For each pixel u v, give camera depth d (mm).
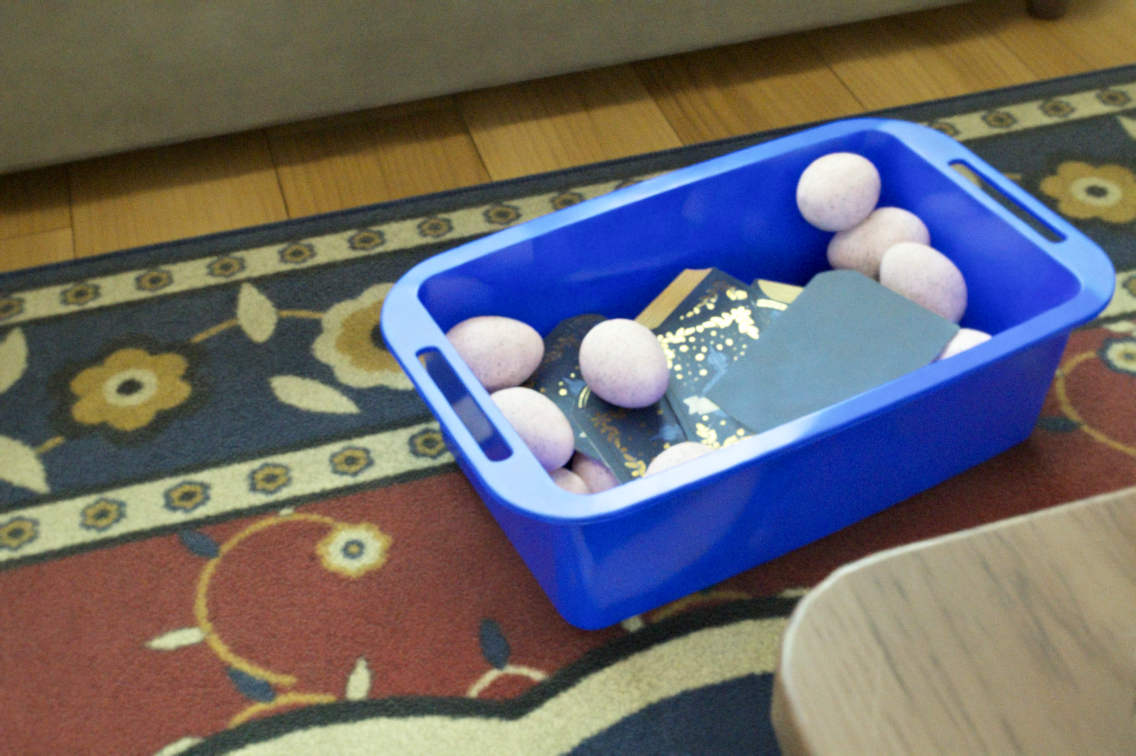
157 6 1256
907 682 419
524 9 1361
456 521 1071
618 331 1033
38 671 980
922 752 402
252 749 931
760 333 1097
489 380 1043
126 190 1400
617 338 1028
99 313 1259
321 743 933
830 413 924
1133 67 1511
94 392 1184
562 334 1117
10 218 1371
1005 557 453
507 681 965
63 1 1230
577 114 1479
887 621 435
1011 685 418
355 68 1350
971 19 1600
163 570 1043
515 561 1041
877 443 983
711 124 1459
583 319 1128
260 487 1101
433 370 1039
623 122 1465
